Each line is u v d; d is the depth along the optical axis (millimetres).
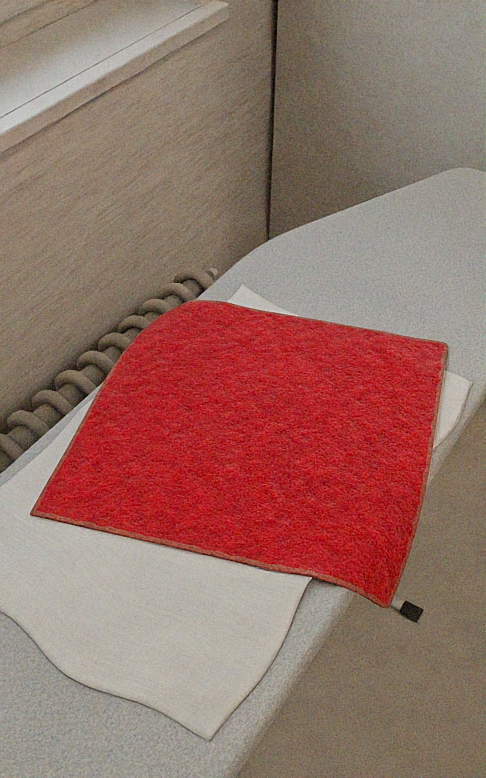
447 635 1668
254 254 1139
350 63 1343
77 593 775
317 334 1017
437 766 1491
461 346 1009
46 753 675
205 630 748
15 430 1150
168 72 1204
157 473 868
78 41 1115
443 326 1035
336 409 931
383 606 794
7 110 982
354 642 1658
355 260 1129
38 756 673
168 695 706
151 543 813
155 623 754
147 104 1196
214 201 1483
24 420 1142
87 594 774
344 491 851
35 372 1255
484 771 1485
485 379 971
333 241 1159
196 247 1502
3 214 1047
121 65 1067
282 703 714
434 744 1518
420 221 1192
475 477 1946
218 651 735
